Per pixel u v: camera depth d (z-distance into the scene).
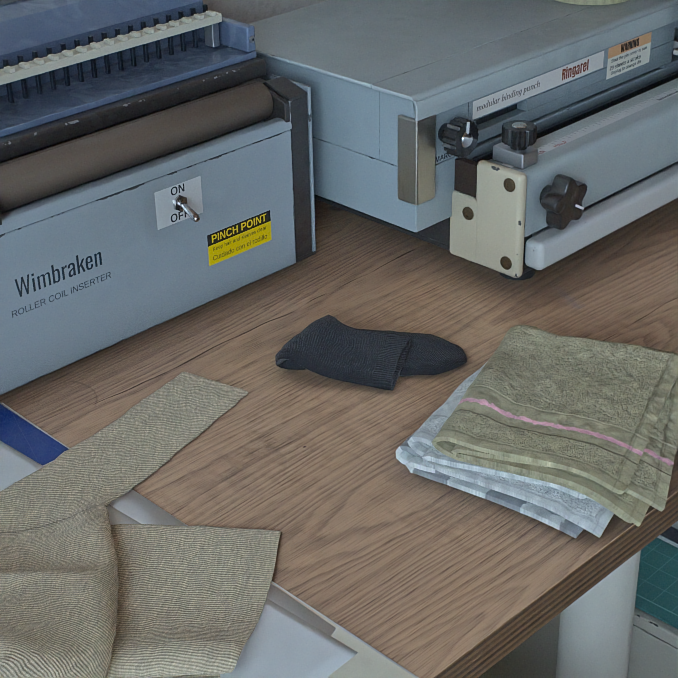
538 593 0.905
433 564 0.933
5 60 1.143
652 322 1.221
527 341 1.090
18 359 1.117
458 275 1.309
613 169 1.317
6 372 1.112
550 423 0.996
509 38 1.338
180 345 1.202
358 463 1.039
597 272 1.309
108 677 0.831
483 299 1.266
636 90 1.413
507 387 1.029
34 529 0.966
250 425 1.088
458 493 1.003
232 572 0.922
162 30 1.226
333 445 1.061
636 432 0.991
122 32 1.246
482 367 1.088
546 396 1.028
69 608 0.842
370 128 1.252
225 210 1.226
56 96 1.174
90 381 1.152
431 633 0.873
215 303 1.269
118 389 1.140
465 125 1.214
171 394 1.126
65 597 0.854
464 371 1.154
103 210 1.128
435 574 0.924
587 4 1.430
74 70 1.223
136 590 0.908
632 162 1.337
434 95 1.212
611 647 1.129
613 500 0.944
